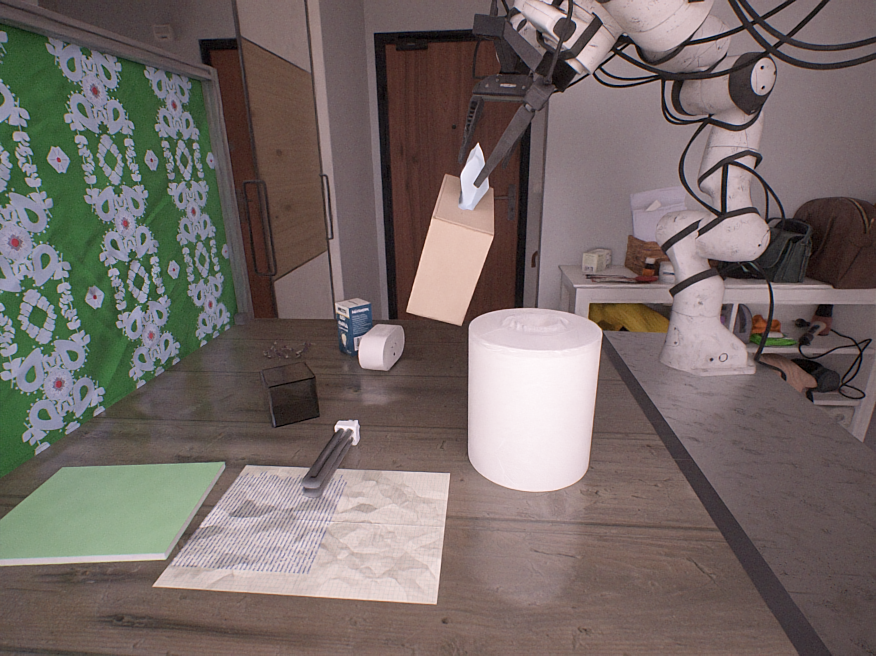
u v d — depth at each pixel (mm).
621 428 774
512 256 3538
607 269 2031
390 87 3221
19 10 670
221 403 877
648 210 1957
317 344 1156
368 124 3244
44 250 738
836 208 1707
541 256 2140
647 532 557
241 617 461
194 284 1125
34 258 722
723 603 467
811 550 652
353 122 2848
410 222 3510
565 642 432
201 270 1153
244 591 488
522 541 547
